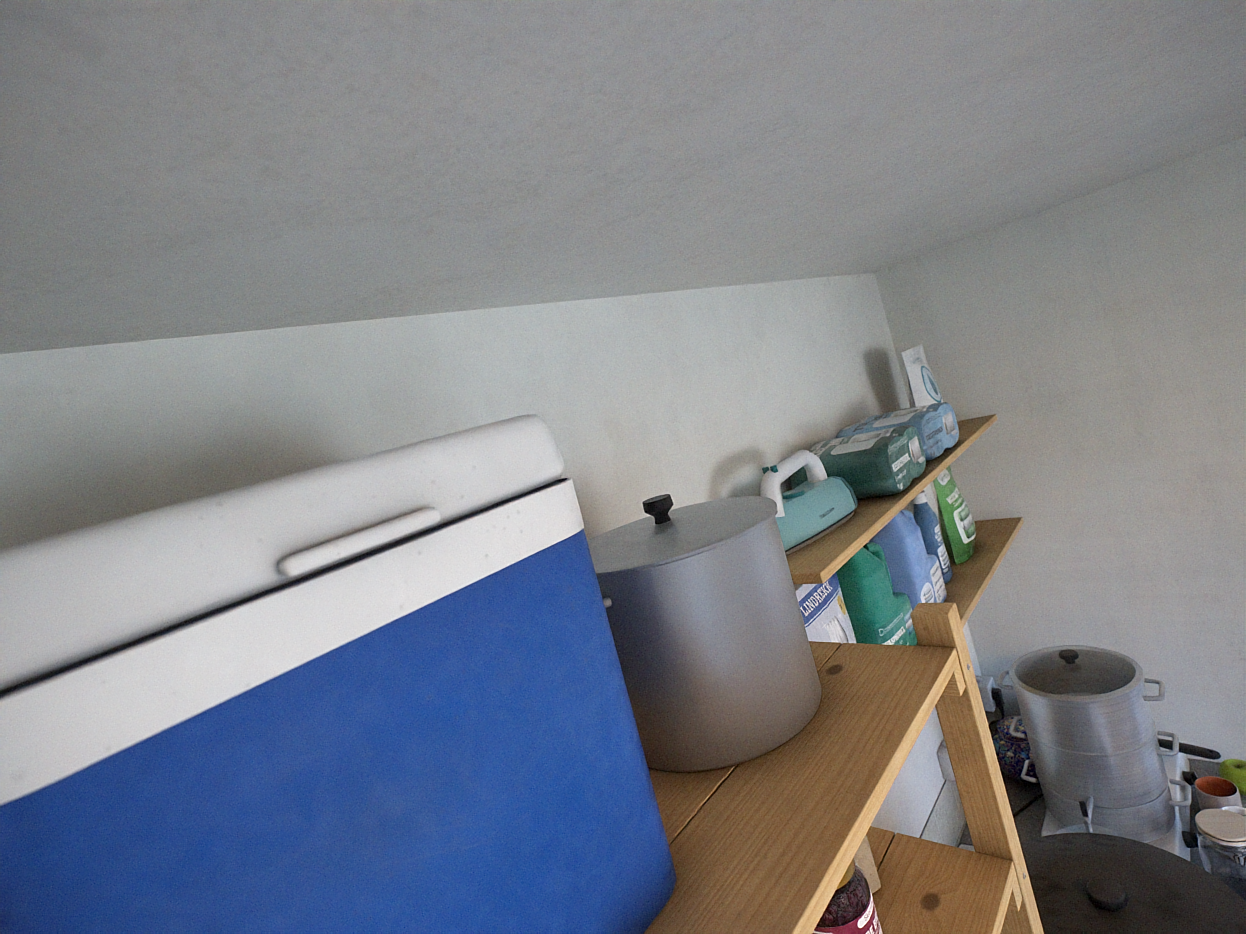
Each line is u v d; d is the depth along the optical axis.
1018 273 1.726
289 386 0.673
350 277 0.582
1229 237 1.449
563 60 0.339
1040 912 1.008
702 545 0.613
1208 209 1.460
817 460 1.208
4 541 0.500
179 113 0.291
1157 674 1.743
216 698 0.294
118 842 0.263
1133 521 1.695
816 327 1.611
